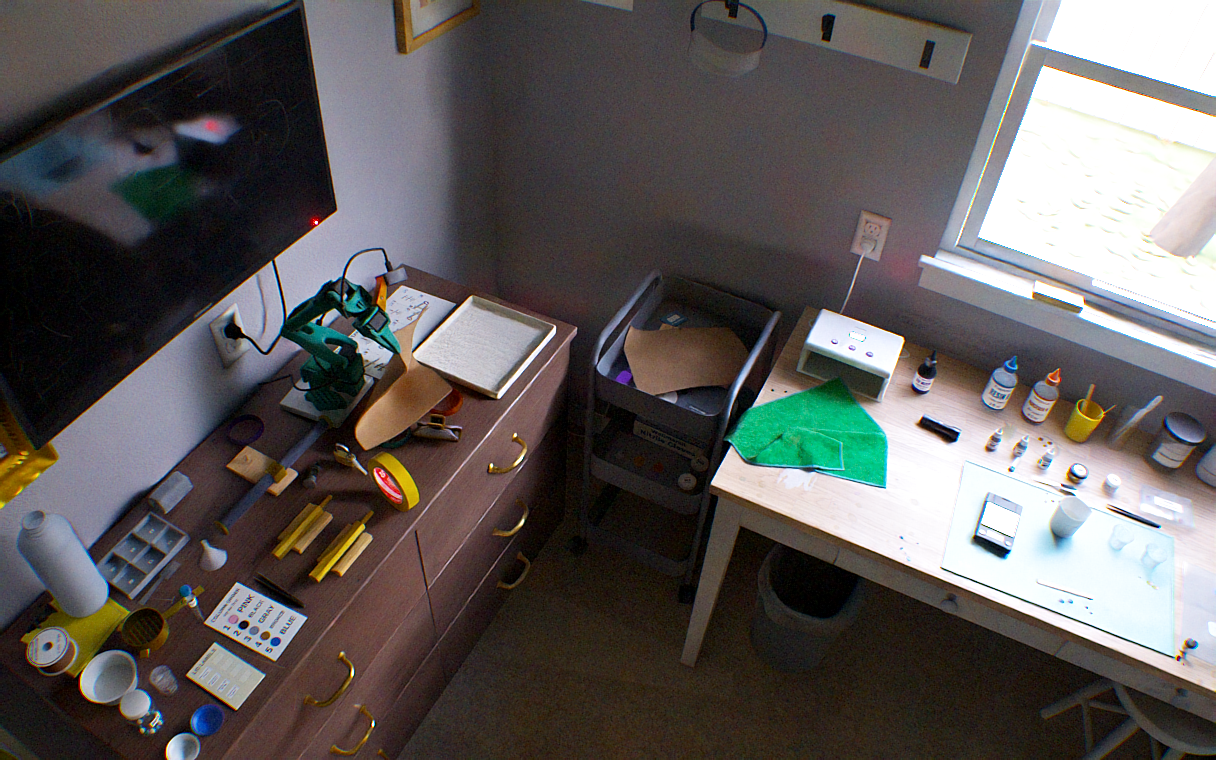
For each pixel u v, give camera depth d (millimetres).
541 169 2198
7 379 1094
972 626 2304
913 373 1907
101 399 1348
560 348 1833
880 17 1533
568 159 2136
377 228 1900
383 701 1677
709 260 2132
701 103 1860
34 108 1051
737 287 2144
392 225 1949
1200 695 1427
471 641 2034
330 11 1493
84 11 1060
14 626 1303
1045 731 2081
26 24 995
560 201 2238
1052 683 2179
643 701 2133
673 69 1837
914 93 1614
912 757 2035
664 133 1956
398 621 1607
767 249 2027
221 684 1258
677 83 1855
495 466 1744
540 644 2237
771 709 2125
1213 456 1664
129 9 1121
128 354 1286
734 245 2066
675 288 2193
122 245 1199
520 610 2307
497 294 2579
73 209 1097
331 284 1489
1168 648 1416
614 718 2098
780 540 1724
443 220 2143
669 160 1998
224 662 1285
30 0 987
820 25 1600
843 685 2175
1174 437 1648
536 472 2017
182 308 1360
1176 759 1752
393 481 1560
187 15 1216
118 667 1265
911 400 1845
